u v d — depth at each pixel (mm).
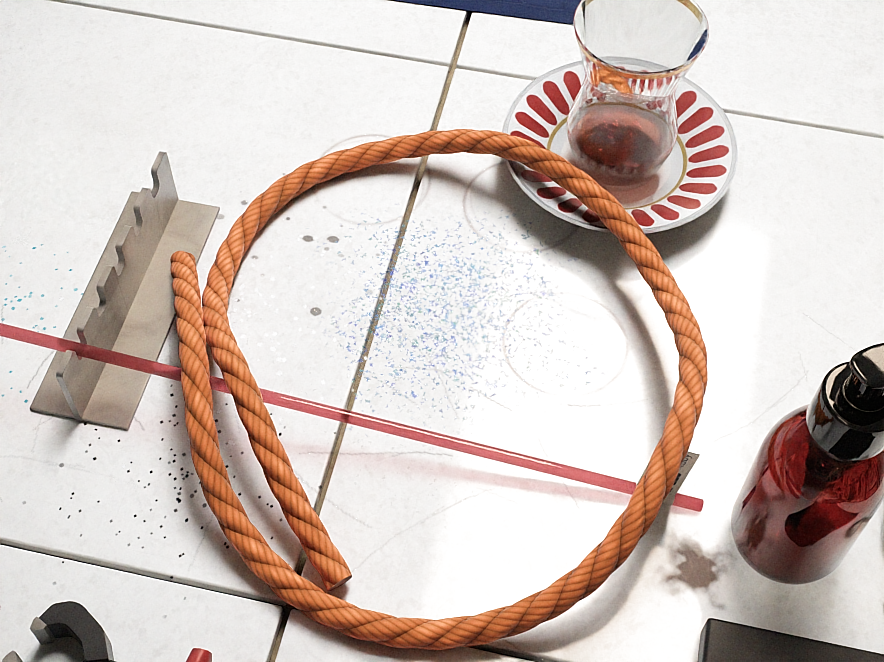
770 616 483
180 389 538
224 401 534
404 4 674
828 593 489
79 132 620
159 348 547
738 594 488
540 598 462
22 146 614
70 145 615
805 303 566
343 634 477
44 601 484
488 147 582
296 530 484
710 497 511
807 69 649
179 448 522
